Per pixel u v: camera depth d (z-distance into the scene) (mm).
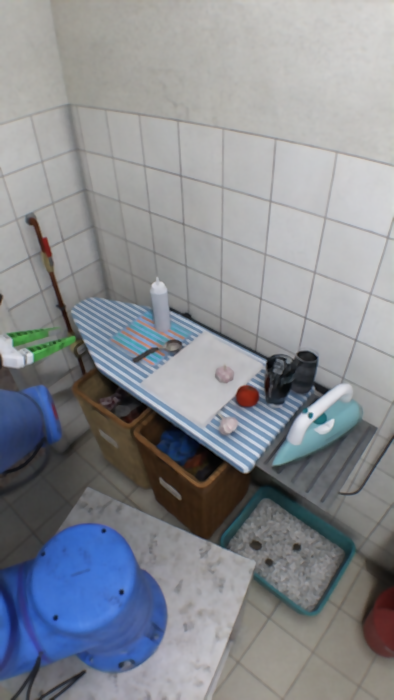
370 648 1372
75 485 1918
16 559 1666
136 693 649
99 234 1583
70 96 1242
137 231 1409
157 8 869
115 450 1774
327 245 950
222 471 1352
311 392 1151
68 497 1874
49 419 611
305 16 690
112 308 1468
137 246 1460
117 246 1546
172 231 1288
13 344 750
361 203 836
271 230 1033
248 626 1460
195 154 1053
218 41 830
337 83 729
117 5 930
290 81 786
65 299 1638
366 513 1443
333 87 739
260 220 1038
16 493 1894
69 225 1494
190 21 841
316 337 1136
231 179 1024
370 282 928
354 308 998
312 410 927
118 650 623
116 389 1889
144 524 879
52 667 679
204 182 1088
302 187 907
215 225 1151
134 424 1497
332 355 1133
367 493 1374
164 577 796
